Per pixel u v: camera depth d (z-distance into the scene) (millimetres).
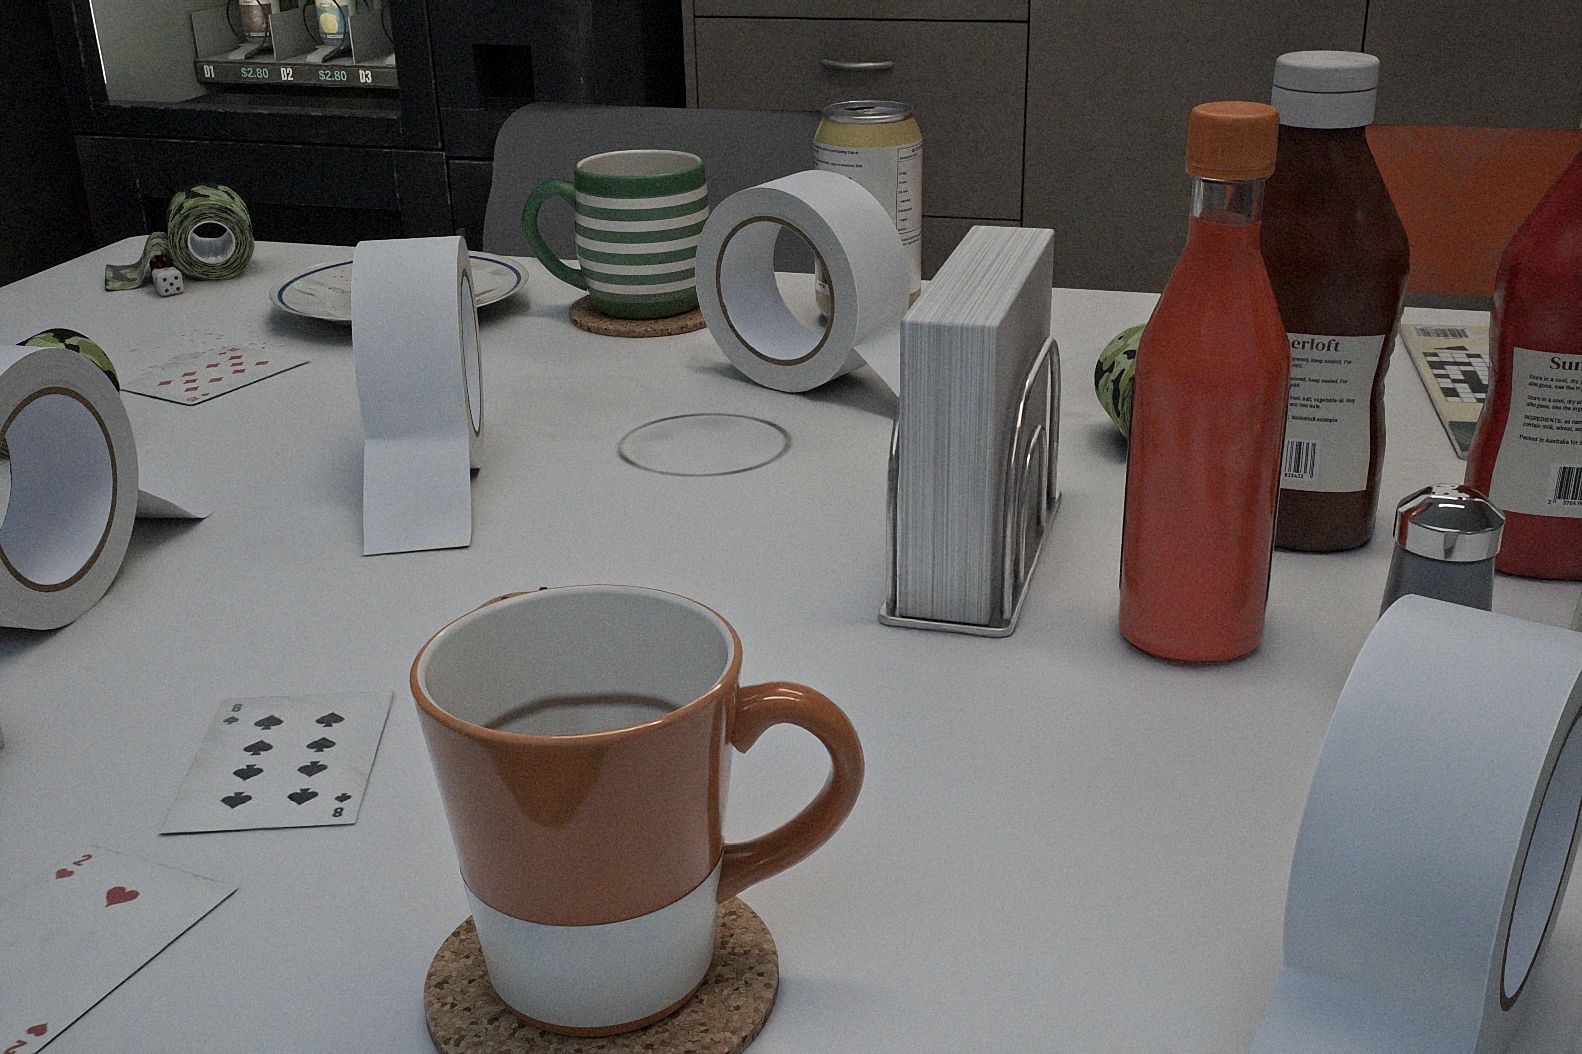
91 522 719
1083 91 2405
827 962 490
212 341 1047
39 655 674
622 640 478
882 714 617
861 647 664
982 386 629
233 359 1008
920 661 653
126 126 2611
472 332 867
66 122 3382
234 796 576
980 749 594
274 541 769
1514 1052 451
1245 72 2335
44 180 3337
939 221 2539
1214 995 473
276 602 712
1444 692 409
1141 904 511
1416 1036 409
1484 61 2247
